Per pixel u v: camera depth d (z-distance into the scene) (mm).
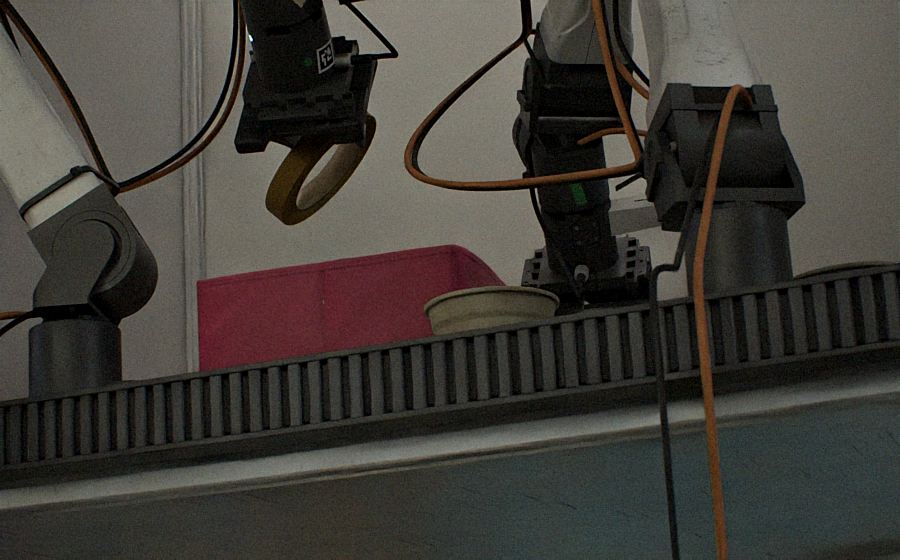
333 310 1877
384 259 1873
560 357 1046
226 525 1524
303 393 1096
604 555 1818
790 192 1132
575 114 1498
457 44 2342
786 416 1056
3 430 1161
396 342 1078
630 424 1061
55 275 1256
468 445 1093
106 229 1262
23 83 1316
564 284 1540
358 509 1484
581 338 1044
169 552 1646
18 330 1995
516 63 2307
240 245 2382
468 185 1282
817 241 2121
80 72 2203
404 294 1860
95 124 2219
